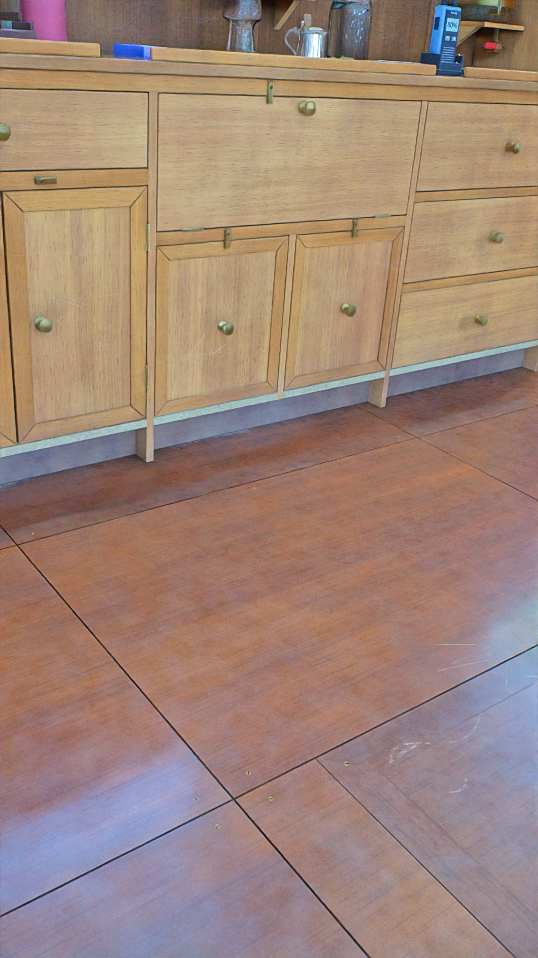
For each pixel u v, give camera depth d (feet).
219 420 6.752
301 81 5.764
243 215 5.924
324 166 6.158
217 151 5.609
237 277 6.119
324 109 5.963
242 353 6.423
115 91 5.097
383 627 4.706
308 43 5.962
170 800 3.548
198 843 3.369
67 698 4.042
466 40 8.422
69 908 3.082
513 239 7.695
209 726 3.943
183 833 3.407
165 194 5.514
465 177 7.030
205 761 3.752
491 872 3.342
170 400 6.203
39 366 5.496
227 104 5.515
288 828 3.464
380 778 3.734
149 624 4.587
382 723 4.046
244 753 3.810
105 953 2.941
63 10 5.079
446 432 7.167
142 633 4.514
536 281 8.134
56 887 3.157
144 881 3.202
